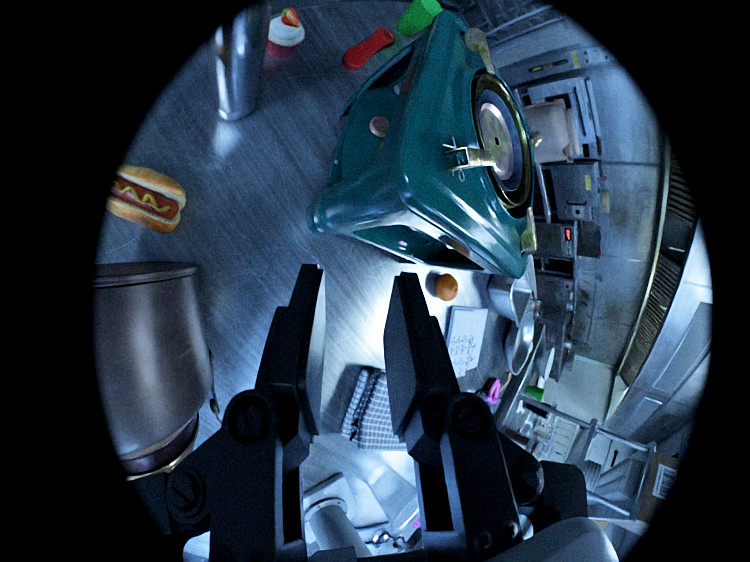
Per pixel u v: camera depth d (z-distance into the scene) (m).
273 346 0.050
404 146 0.119
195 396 0.134
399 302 0.064
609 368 3.195
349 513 0.453
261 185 0.254
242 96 0.156
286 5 0.540
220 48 0.079
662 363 1.181
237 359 0.275
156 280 0.094
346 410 0.422
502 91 0.169
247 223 0.254
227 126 0.193
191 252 0.206
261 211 0.264
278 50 0.181
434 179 0.136
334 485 0.409
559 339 2.609
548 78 1.278
